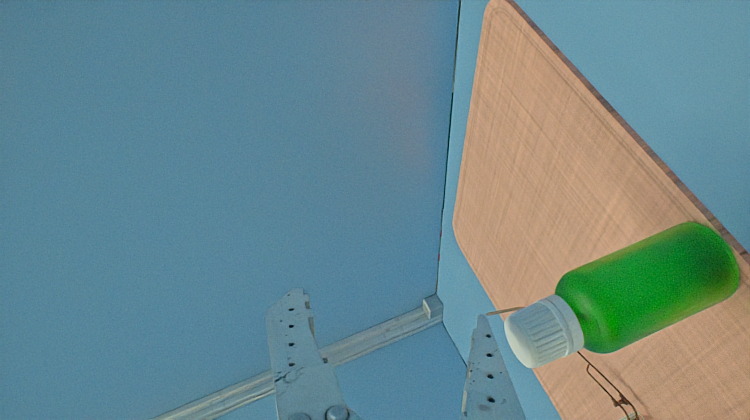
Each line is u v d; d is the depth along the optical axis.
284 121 0.373
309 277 0.526
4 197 0.331
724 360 0.240
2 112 0.293
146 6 0.281
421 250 0.572
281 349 0.187
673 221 0.239
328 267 0.527
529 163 0.338
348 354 0.641
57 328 0.438
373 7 0.334
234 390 0.624
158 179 0.367
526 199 0.357
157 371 0.543
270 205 0.429
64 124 0.312
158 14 0.287
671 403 0.287
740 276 0.216
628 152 0.251
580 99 0.270
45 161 0.324
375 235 0.518
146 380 0.548
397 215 0.508
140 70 0.306
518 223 0.380
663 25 0.213
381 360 0.655
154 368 0.537
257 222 0.438
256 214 0.431
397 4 0.340
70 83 0.296
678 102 0.219
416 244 0.559
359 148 0.421
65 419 0.542
